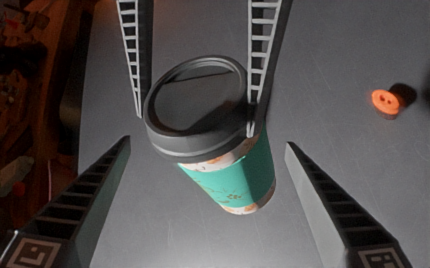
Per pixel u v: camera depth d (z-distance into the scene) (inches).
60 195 5.29
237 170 9.76
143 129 31.11
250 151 9.52
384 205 19.21
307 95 24.19
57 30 53.91
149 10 9.59
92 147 34.02
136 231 28.13
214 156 8.68
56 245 4.08
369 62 22.36
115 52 36.97
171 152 8.92
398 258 3.96
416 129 19.36
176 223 26.45
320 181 6.16
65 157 88.85
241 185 10.47
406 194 18.62
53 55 51.48
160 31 34.21
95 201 5.26
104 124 34.09
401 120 20.09
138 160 30.30
